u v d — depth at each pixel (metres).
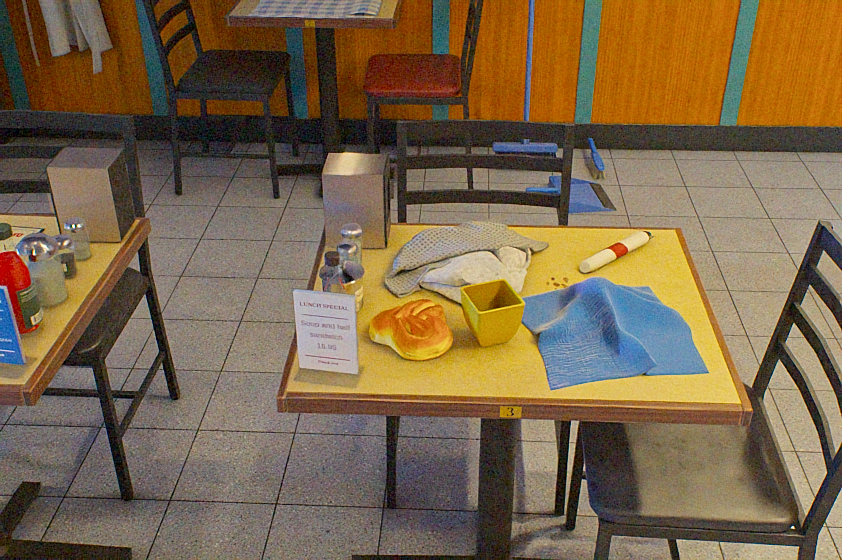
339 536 2.284
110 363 2.883
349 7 3.433
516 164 2.324
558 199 2.338
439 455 2.525
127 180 1.997
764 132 4.146
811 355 2.904
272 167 3.757
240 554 2.239
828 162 4.093
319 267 1.892
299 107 4.207
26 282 1.643
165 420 2.654
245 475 2.465
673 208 3.737
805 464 2.495
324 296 1.507
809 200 3.789
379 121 4.052
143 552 2.247
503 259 1.831
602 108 4.139
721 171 4.024
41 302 1.757
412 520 2.327
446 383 1.567
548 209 3.736
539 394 1.542
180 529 2.307
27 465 2.504
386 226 1.918
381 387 1.559
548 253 1.932
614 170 4.039
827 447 1.692
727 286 3.243
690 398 1.532
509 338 1.653
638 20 3.935
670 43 3.976
